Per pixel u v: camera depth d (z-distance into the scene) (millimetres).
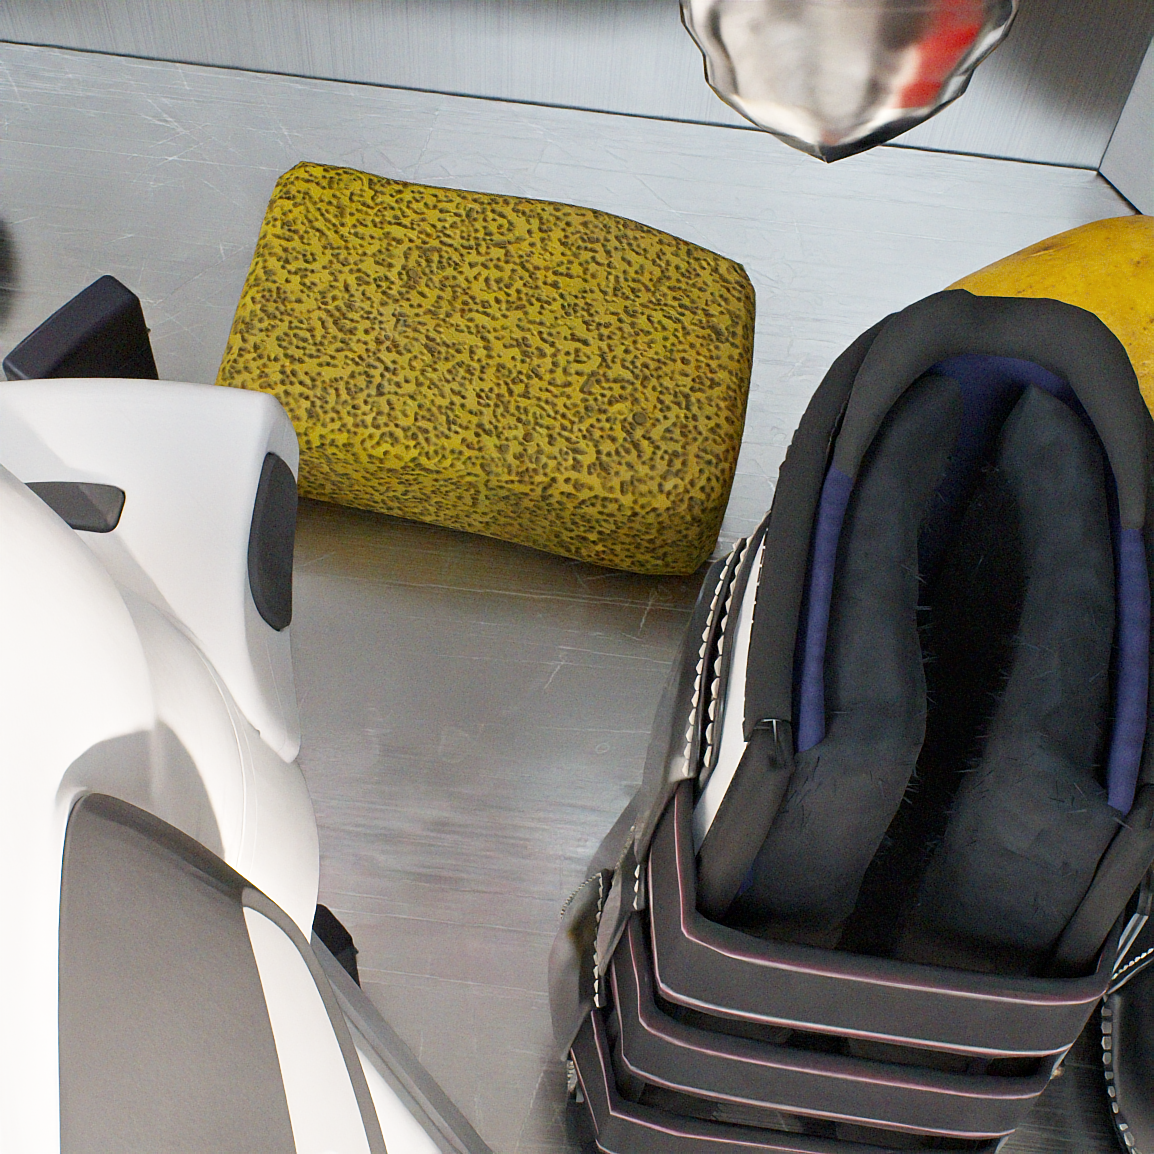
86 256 648
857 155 675
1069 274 577
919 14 255
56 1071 236
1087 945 340
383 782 579
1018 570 340
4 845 244
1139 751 305
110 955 246
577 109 679
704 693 356
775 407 634
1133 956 495
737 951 343
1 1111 230
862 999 353
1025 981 339
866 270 656
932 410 323
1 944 238
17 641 257
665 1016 388
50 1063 236
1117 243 579
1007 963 366
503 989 556
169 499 375
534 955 560
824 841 328
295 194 607
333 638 597
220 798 331
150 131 669
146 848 259
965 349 326
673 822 359
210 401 388
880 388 321
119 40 675
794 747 307
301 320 589
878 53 259
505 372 585
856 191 669
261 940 271
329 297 592
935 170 674
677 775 353
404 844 572
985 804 320
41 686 261
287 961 281
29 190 657
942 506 377
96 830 256
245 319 590
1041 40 628
